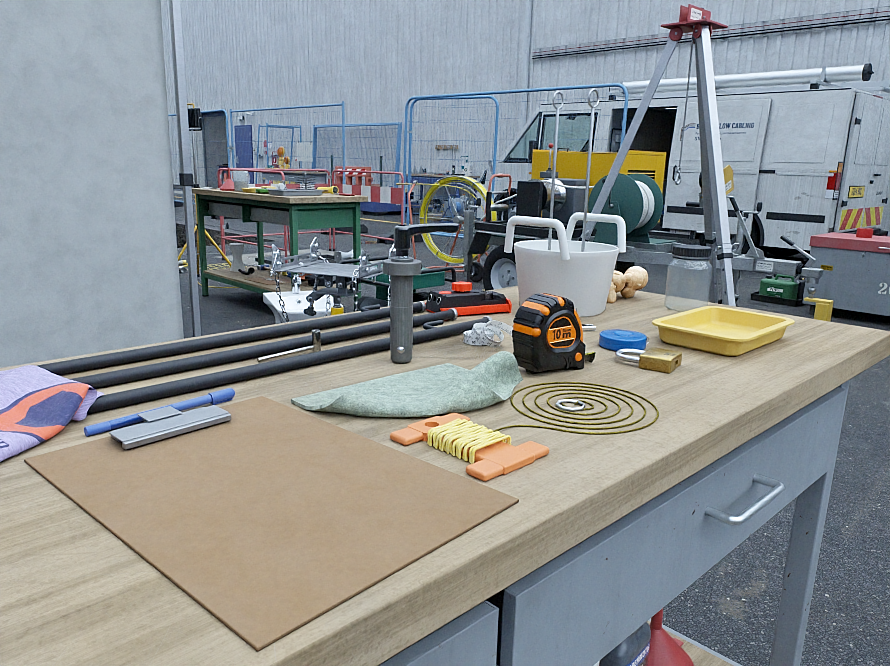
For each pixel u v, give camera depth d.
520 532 0.478
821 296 5.587
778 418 0.803
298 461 0.572
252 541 0.451
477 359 0.894
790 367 0.893
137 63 3.182
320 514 0.487
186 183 3.391
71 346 3.217
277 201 4.679
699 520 0.774
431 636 0.497
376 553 0.441
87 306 3.233
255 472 0.550
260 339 0.957
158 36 3.222
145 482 0.529
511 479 0.556
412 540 0.457
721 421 0.695
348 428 0.653
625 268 6.238
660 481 0.616
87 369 0.804
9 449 0.565
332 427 0.647
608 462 0.592
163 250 3.429
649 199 4.918
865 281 5.346
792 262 4.592
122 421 0.637
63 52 2.969
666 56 3.210
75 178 3.095
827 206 7.353
